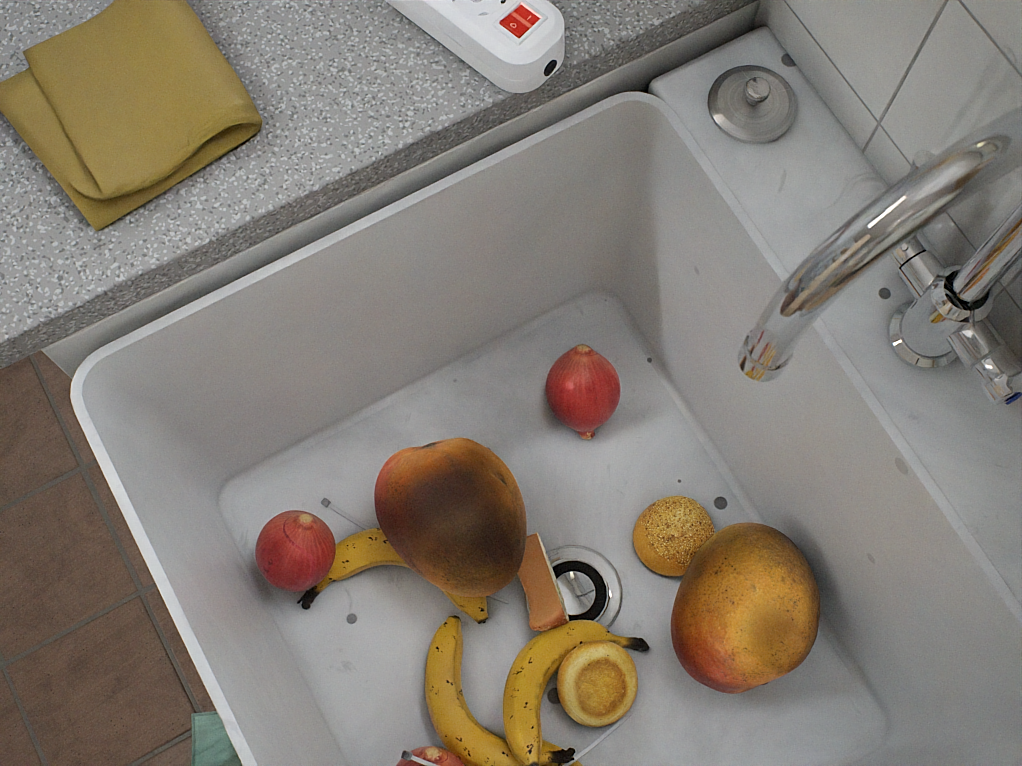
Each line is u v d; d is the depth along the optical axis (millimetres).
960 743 883
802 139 888
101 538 1653
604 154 955
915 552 858
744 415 1027
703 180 888
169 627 1612
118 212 800
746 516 1109
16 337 780
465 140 864
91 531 1656
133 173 789
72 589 1629
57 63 817
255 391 989
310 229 859
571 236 1053
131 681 1588
